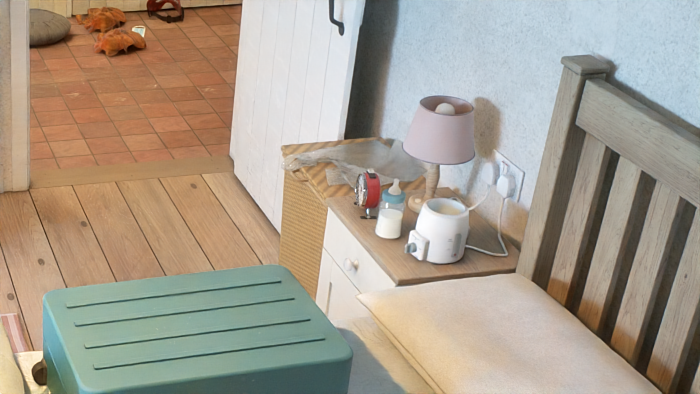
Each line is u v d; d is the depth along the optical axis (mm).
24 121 4405
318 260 3429
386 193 2998
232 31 6123
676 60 2408
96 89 5446
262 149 4310
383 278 2948
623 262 2625
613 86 2605
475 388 2339
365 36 3771
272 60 4135
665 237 2394
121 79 5558
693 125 2378
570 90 2616
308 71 3831
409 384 2528
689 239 2328
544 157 2732
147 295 2456
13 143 4441
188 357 2268
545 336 2478
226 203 4450
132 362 2247
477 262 2933
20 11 4196
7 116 4399
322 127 3760
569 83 2617
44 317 2462
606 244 2578
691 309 2340
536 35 2867
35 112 5222
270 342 2303
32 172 4688
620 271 2637
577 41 2714
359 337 2685
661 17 2440
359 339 2678
